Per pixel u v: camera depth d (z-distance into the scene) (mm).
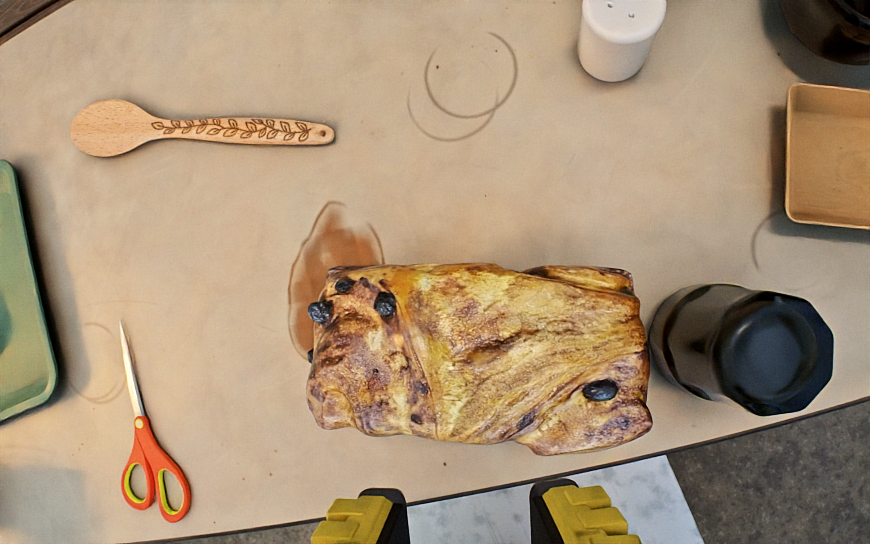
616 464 386
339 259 436
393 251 428
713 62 385
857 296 356
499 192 413
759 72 378
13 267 507
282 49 459
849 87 363
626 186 394
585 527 117
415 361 271
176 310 466
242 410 447
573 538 114
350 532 122
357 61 444
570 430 270
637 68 383
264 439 442
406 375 277
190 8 483
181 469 457
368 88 440
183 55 481
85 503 478
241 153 461
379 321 285
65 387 489
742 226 376
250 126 444
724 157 381
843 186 359
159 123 467
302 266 443
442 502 527
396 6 440
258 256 452
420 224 425
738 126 380
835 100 347
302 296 441
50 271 500
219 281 459
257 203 455
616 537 111
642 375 276
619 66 370
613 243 394
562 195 403
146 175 481
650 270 387
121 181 487
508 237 410
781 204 371
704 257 380
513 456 400
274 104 458
